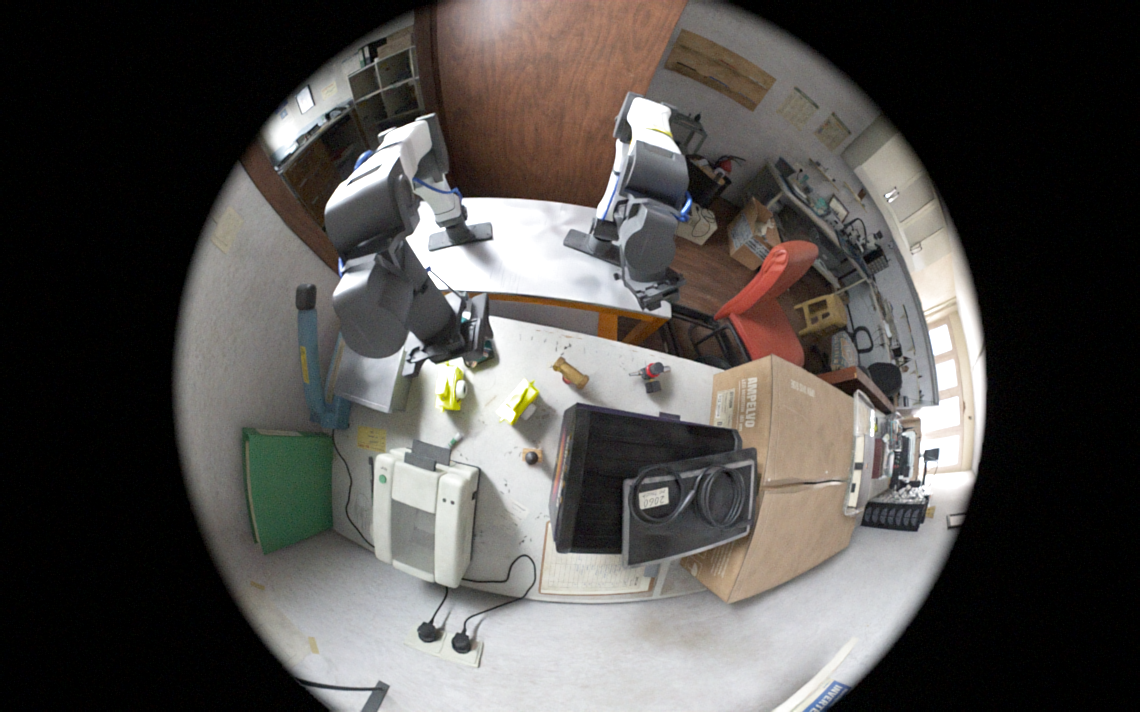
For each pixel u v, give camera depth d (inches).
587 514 12.82
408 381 20.53
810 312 72.14
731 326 44.94
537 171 36.95
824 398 18.55
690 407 25.26
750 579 13.94
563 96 20.53
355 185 3.95
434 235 22.95
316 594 6.65
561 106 22.51
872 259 52.11
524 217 25.45
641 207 8.71
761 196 67.76
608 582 20.59
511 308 40.59
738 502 13.02
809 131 25.96
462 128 25.37
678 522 12.63
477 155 32.30
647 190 9.27
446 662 8.17
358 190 3.96
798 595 15.50
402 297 6.16
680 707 5.40
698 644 12.72
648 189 9.17
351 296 4.54
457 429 21.26
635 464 13.71
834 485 17.22
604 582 20.54
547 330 24.17
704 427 15.38
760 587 13.93
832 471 17.38
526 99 20.97
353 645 4.80
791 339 43.17
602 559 21.00
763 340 41.51
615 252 25.90
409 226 5.93
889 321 52.41
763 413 17.54
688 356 58.84
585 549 12.56
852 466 18.55
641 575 21.19
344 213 4.07
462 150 30.55
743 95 27.49
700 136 52.88
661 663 10.96
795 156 40.51
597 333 42.27
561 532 12.38
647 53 10.70
